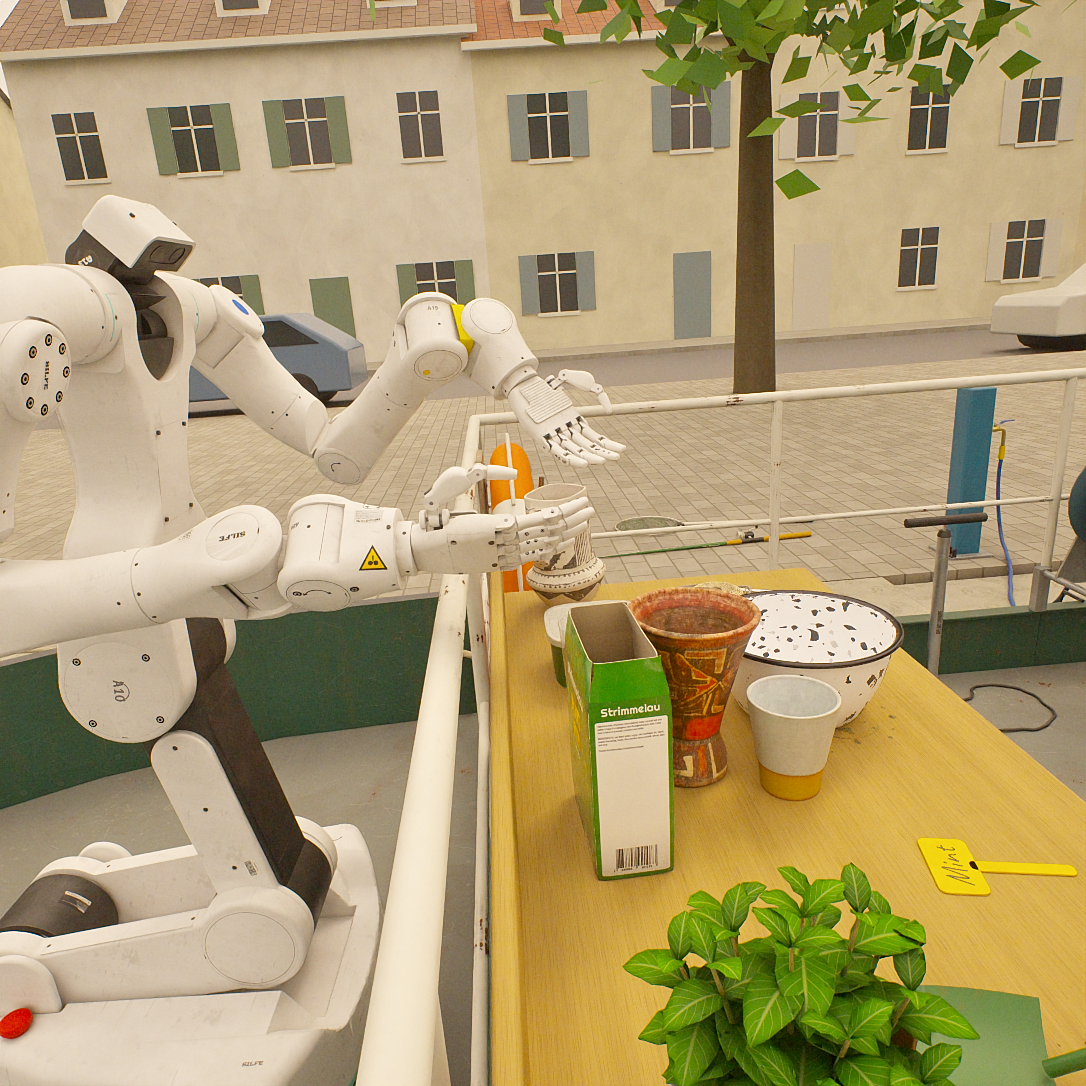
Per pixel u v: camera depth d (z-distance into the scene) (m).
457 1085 1.360
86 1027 1.076
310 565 0.719
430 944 0.402
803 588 1.182
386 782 2.250
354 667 2.490
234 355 1.146
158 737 1.052
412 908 0.419
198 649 1.042
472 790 2.184
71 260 0.865
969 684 2.549
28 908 1.178
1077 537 2.395
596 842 0.608
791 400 2.308
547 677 0.962
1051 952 0.527
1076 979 0.506
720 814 0.689
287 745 2.483
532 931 0.576
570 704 0.675
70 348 0.779
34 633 0.773
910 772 0.728
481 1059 0.757
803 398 2.305
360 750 2.424
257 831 1.100
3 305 0.701
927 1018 0.313
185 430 1.023
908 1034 0.333
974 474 3.570
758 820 0.678
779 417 2.318
